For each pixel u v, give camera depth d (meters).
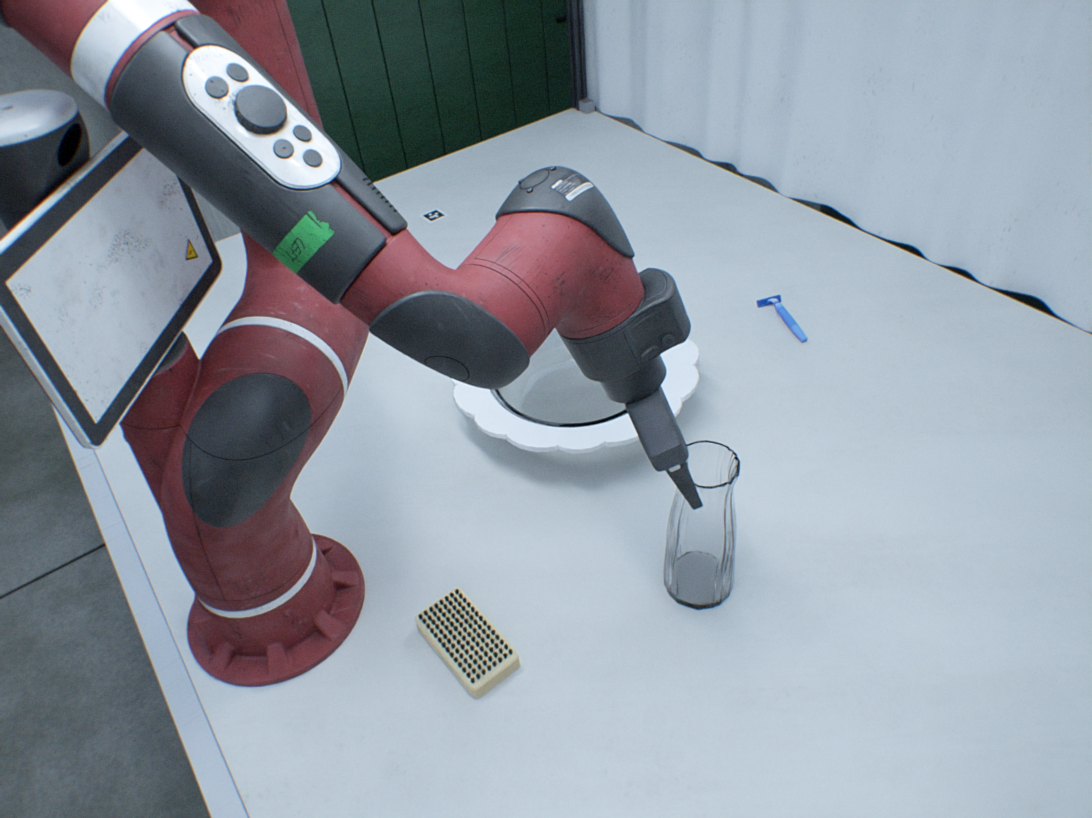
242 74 0.498
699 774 0.779
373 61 1.898
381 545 1.019
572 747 0.808
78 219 0.579
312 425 0.728
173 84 0.483
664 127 1.793
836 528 0.982
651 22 1.676
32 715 1.699
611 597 0.935
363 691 0.872
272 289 0.770
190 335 1.396
